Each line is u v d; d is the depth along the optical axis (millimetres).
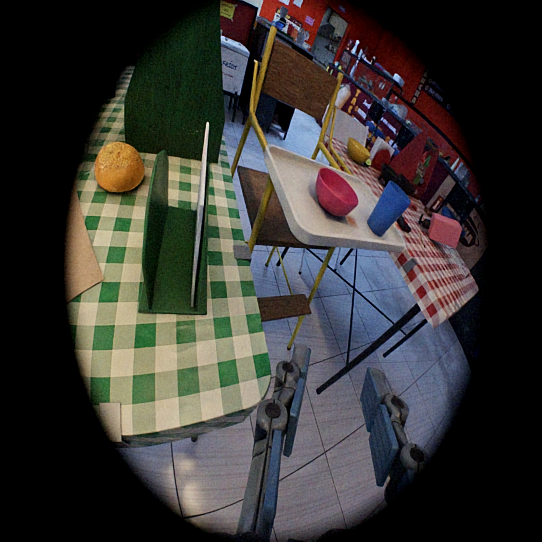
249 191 670
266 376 206
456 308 547
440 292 543
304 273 1479
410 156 986
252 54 2264
